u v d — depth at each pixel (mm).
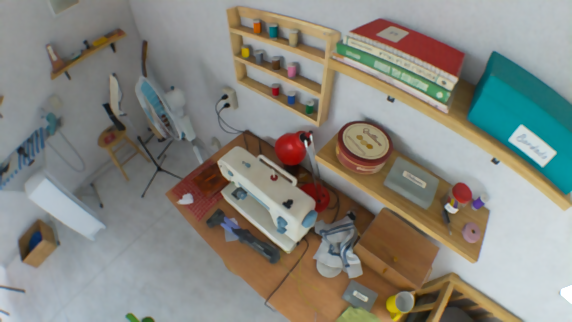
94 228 1565
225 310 1370
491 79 272
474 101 341
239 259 903
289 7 641
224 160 857
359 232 979
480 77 410
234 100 1215
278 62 796
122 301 1321
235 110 1318
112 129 1815
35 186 1005
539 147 258
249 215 941
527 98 241
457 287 850
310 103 821
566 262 400
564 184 239
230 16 768
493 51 340
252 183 794
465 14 351
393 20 474
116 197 1876
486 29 338
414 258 768
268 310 1384
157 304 1348
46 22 961
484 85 289
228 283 1489
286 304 795
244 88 1108
